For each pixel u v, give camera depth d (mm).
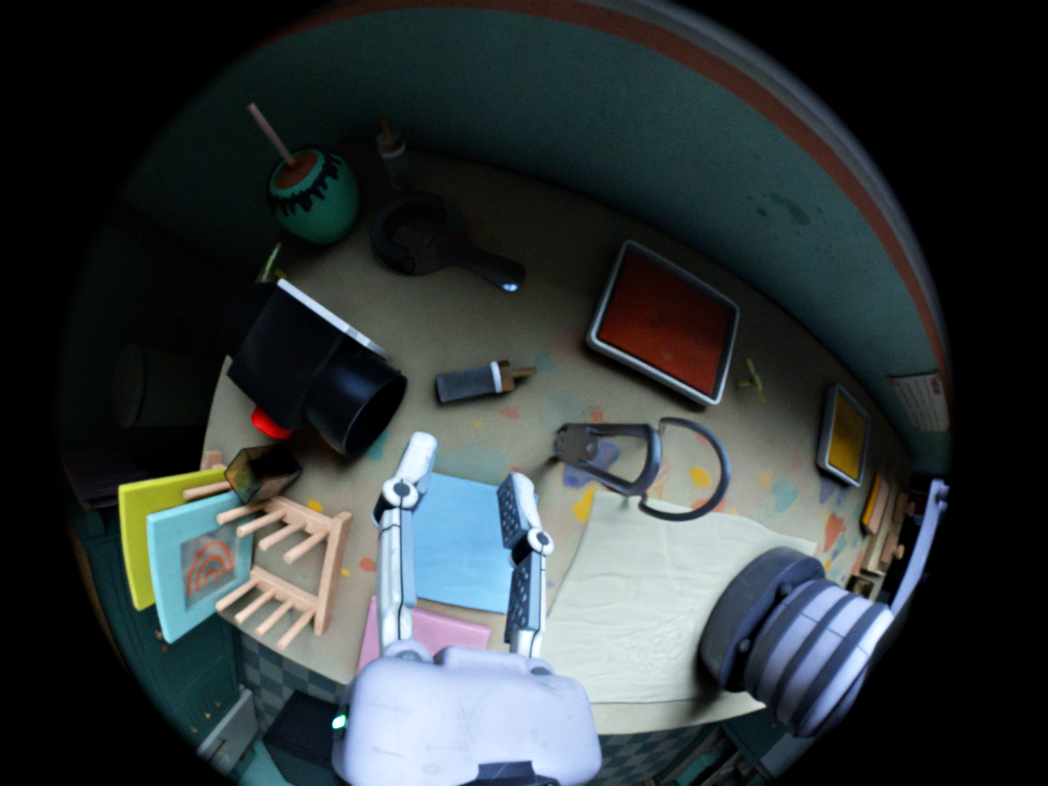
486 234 254
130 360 501
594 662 256
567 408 257
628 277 247
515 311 255
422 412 250
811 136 81
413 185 250
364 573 245
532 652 69
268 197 171
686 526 262
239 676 983
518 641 72
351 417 170
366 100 188
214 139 206
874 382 266
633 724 260
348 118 213
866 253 128
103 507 364
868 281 151
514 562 107
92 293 329
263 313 166
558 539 256
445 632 239
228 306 165
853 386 285
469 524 241
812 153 94
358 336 184
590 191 260
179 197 360
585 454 157
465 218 253
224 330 167
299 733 790
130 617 332
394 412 242
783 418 272
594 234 260
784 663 155
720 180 177
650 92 128
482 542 242
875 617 98
